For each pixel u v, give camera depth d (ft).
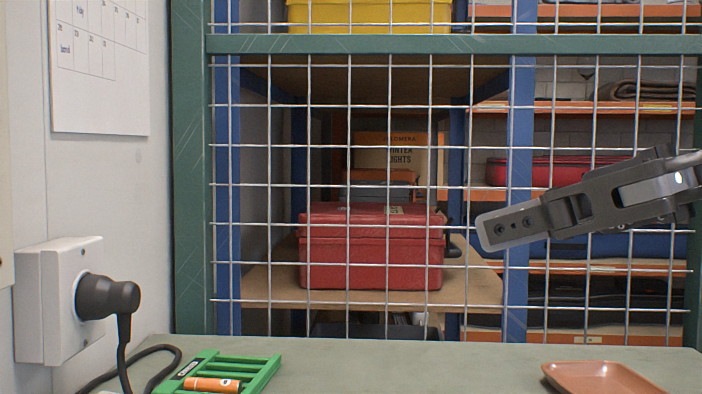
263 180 4.634
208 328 2.620
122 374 1.611
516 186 2.811
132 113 2.177
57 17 1.670
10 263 1.421
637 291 8.412
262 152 4.580
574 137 9.248
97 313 1.564
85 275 1.598
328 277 3.117
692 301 2.525
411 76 3.702
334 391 1.841
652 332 8.079
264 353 2.172
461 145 5.234
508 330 2.868
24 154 1.544
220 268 2.914
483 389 1.868
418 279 3.110
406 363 2.086
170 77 2.589
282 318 5.618
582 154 9.263
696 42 2.414
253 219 4.295
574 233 0.983
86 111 1.840
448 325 5.368
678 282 9.347
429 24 2.499
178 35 2.489
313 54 2.521
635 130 2.483
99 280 1.578
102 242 1.711
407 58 2.954
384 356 2.154
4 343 1.473
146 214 2.348
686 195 0.939
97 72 1.907
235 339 2.326
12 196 1.497
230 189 2.588
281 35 2.494
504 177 8.072
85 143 1.859
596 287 8.734
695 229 2.509
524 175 2.805
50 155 1.665
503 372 2.011
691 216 1.008
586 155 8.683
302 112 5.280
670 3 7.825
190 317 2.584
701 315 2.475
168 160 2.579
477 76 3.668
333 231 3.097
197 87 2.503
